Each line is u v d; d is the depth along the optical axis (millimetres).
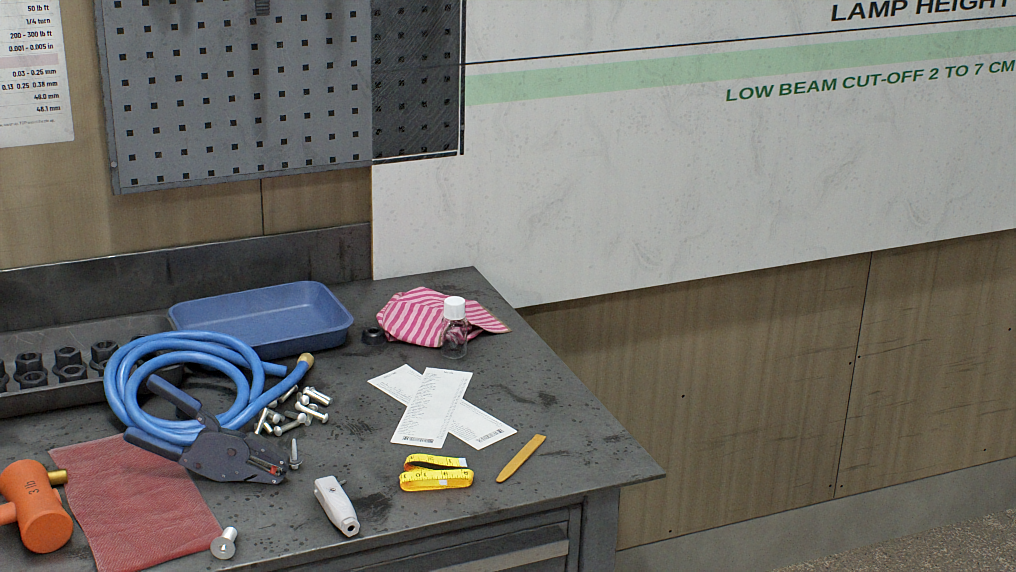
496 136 2238
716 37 2327
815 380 2808
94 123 2011
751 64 2378
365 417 1862
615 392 2611
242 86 2035
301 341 1999
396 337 2051
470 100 2193
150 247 2124
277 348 1987
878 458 2980
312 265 2211
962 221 2732
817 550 3025
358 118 2129
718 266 2533
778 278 2656
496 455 1785
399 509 1668
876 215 2635
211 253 2133
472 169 2246
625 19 2244
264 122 2072
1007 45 2590
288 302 2144
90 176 2041
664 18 2272
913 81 2536
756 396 2761
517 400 1916
